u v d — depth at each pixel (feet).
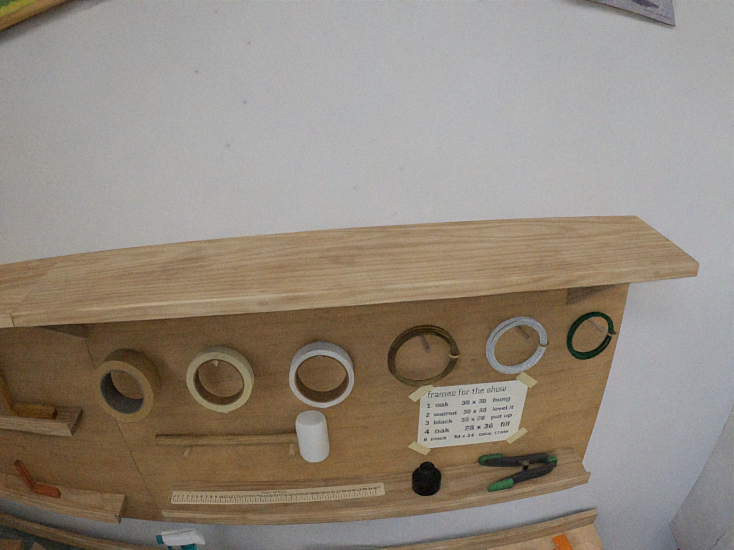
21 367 2.599
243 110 2.139
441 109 2.201
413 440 3.009
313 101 2.147
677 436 3.425
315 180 2.314
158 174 2.233
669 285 2.726
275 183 2.305
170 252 2.269
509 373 2.719
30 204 2.215
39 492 2.949
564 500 3.578
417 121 2.220
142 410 2.408
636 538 4.198
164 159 2.204
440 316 2.621
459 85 2.153
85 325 2.498
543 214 2.466
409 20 2.004
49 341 2.528
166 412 2.795
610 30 2.025
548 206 2.447
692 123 2.254
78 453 2.940
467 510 3.485
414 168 2.320
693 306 2.822
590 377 2.910
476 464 3.133
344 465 3.069
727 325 2.943
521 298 2.610
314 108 2.162
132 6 1.838
